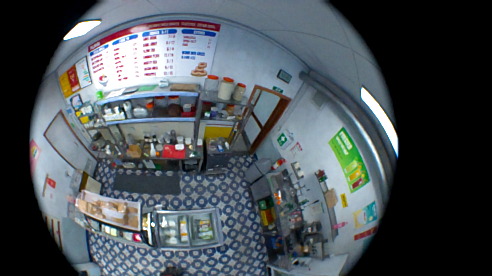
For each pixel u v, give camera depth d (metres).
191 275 1.033
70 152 0.840
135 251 1.060
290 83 1.431
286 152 2.081
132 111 1.230
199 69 1.190
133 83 1.088
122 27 0.351
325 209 0.906
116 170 2.060
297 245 1.006
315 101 1.223
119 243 1.008
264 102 2.550
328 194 0.853
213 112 1.508
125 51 0.660
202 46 0.929
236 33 0.804
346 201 0.537
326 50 0.244
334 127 0.920
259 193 2.135
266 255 1.454
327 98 0.863
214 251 1.513
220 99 1.374
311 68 1.037
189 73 1.212
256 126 2.999
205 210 1.481
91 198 0.696
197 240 1.478
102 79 0.778
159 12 0.376
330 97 0.785
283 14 0.192
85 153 1.421
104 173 1.866
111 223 0.630
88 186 1.104
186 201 2.134
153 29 0.579
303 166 1.600
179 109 1.462
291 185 1.685
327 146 1.082
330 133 1.011
